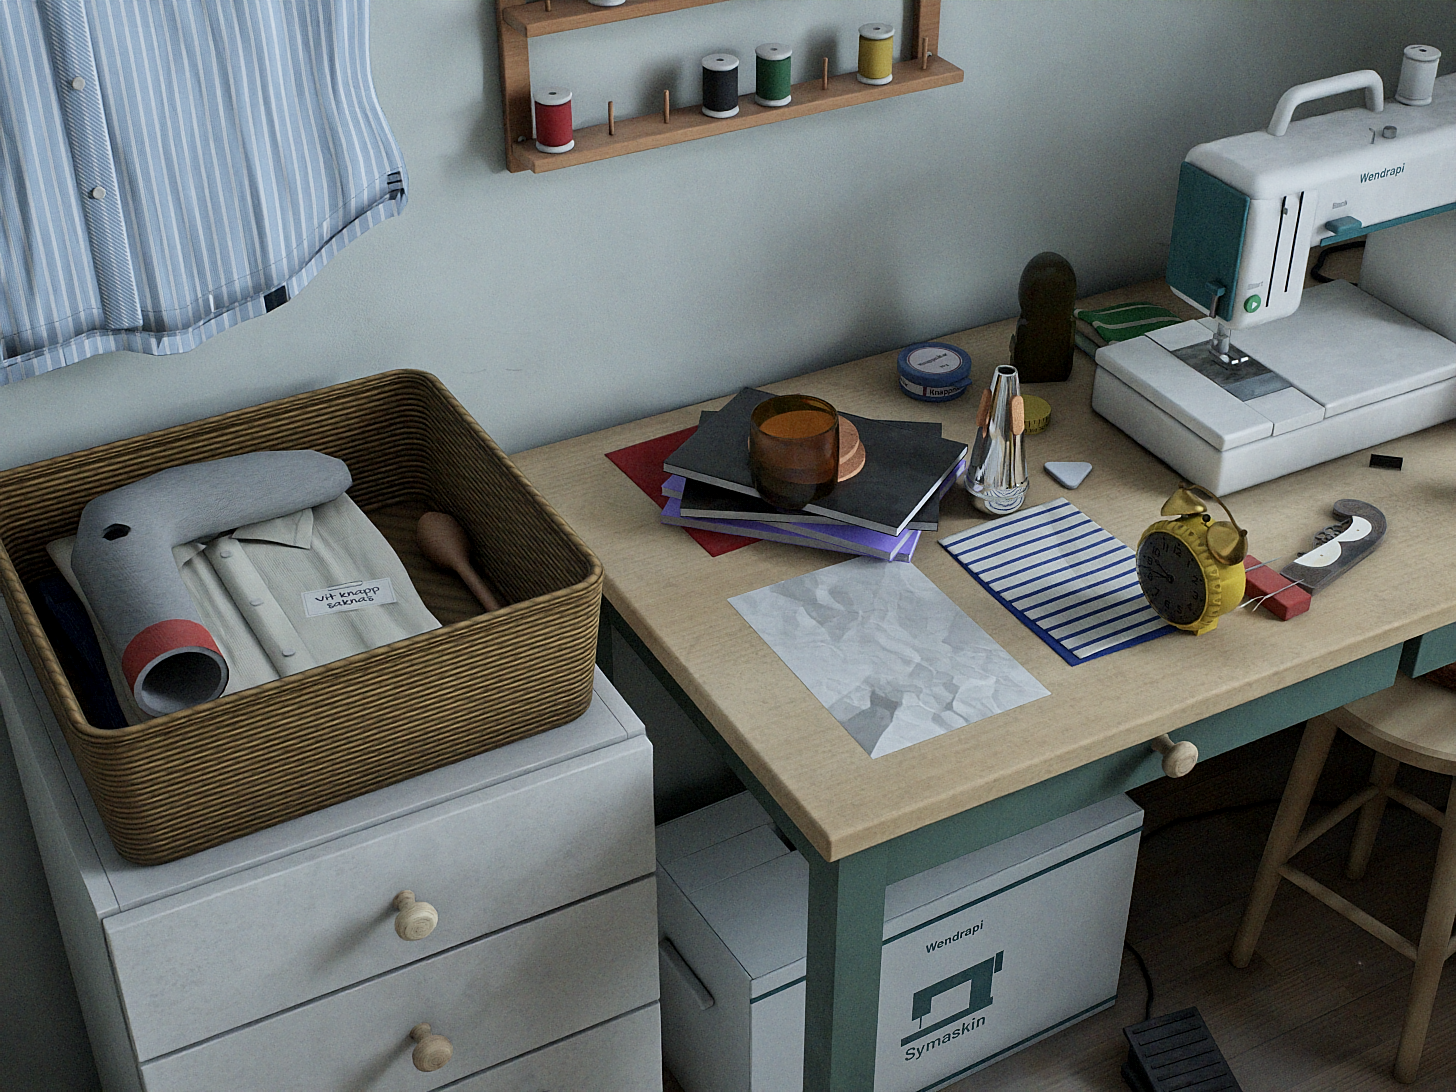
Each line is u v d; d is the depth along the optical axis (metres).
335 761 1.478
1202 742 1.715
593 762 1.556
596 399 1.955
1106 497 1.855
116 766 1.381
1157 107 2.115
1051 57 2.013
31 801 1.769
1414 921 2.437
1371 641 1.690
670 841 2.116
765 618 1.701
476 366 1.869
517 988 1.641
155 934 1.429
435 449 1.785
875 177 1.982
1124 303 2.157
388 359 1.819
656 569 1.760
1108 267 2.199
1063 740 1.570
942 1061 2.197
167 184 1.567
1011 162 2.057
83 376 1.685
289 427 1.742
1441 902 2.109
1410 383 1.893
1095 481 1.877
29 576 1.682
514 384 1.899
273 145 1.591
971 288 2.118
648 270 1.907
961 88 1.978
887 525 1.734
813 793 1.520
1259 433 1.823
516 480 1.629
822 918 1.602
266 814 1.474
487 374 1.879
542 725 1.568
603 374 1.944
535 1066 1.701
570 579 1.574
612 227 1.864
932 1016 2.143
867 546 1.758
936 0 1.893
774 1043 2.021
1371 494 1.859
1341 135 1.826
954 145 2.010
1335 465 1.900
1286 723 1.762
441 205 1.766
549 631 1.512
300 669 1.502
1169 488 1.867
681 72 1.815
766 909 2.034
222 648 1.526
